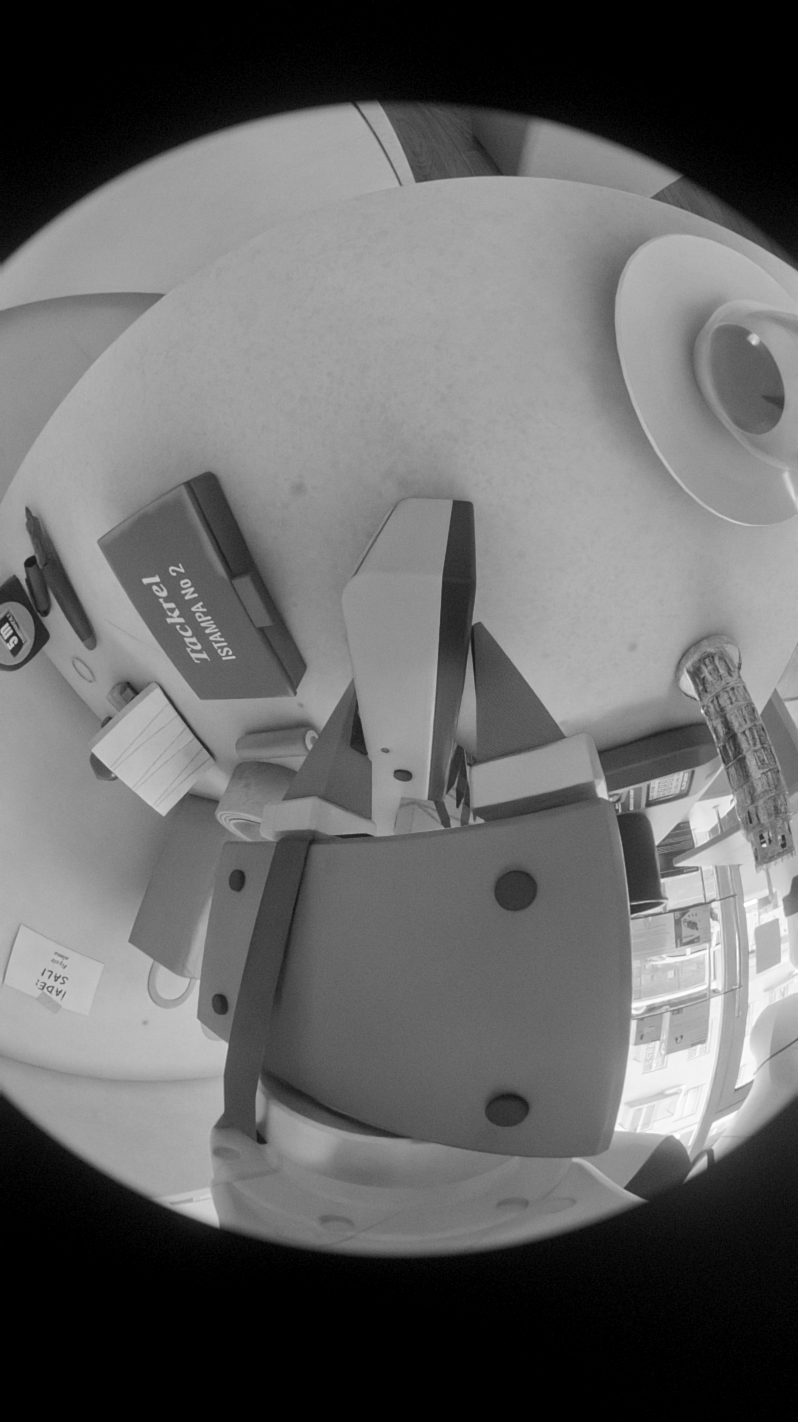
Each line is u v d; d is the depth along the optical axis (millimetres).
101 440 97
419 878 53
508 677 88
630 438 80
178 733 242
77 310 124
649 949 894
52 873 210
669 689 148
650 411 62
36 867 192
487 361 75
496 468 100
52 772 243
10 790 186
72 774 269
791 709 1111
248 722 232
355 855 63
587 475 94
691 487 72
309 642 169
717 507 73
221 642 149
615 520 102
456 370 79
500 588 132
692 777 155
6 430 131
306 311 67
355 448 102
